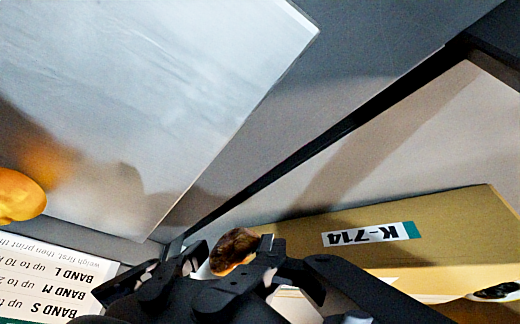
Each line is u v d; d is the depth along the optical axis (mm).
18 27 88
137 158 148
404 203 195
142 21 79
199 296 63
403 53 98
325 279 62
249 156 169
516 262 137
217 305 56
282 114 134
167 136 126
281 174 202
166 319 67
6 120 137
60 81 106
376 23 91
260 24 74
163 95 104
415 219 183
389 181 183
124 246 352
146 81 99
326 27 94
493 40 78
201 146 129
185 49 85
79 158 159
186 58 88
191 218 284
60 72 102
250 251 116
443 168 163
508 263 139
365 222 208
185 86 98
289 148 156
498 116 125
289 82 117
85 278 298
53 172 183
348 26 93
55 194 220
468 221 162
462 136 139
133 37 84
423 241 172
